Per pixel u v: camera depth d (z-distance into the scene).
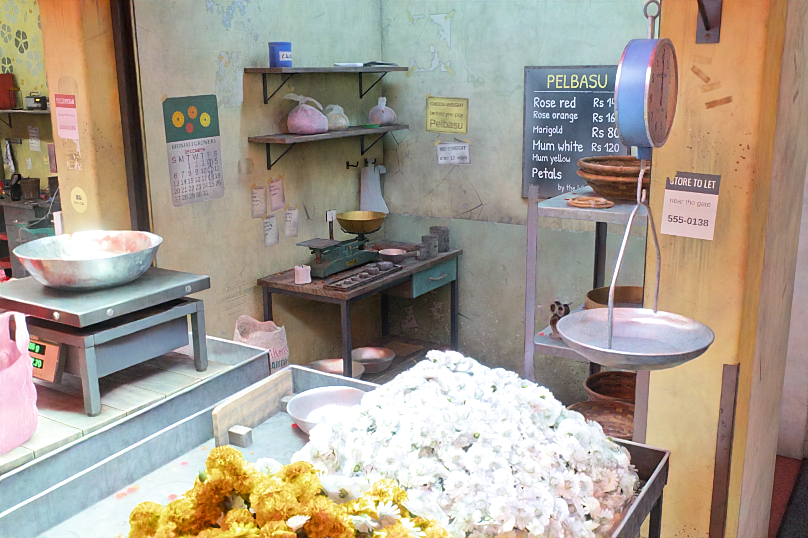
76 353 1.841
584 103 3.912
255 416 2.003
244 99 3.633
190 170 3.415
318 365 4.062
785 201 2.278
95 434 1.765
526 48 4.024
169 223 3.355
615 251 3.999
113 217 3.119
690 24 1.819
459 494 1.317
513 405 1.442
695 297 1.940
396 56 4.426
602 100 3.863
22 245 1.970
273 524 0.956
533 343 2.502
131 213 3.175
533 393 1.546
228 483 1.013
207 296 3.585
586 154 3.960
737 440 2.062
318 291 3.624
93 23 2.946
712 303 1.921
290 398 2.087
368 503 1.083
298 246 4.072
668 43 1.457
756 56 1.761
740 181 1.832
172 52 3.263
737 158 1.825
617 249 3.992
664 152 1.907
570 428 1.476
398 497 1.218
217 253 3.606
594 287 3.009
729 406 1.948
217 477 1.000
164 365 2.129
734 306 1.896
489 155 4.253
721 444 1.977
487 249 4.376
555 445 1.445
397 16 4.371
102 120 3.026
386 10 4.399
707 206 1.880
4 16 6.966
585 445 1.463
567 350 2.449
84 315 1.743
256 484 1.038
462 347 4.592
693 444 2.018
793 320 3.600
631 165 2.781
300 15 3.881
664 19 1.846
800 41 2.160
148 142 3.216
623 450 1.620
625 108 1.414
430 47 4.304
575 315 1.693
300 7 3.874
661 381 2.028
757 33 1.751
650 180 2.078
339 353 4.478
